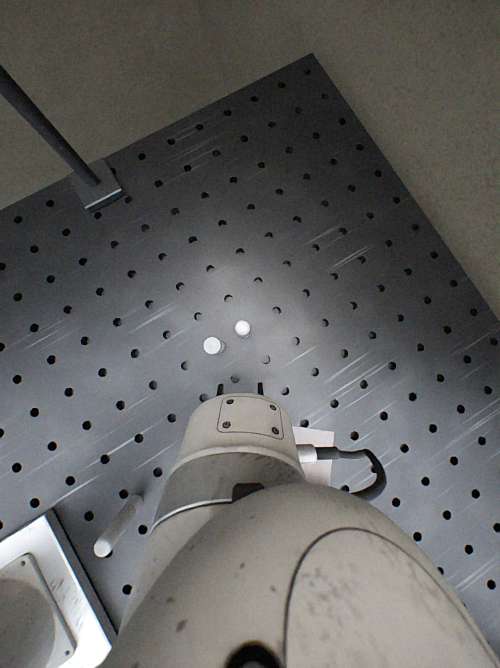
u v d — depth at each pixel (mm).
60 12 517
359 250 331
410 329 322
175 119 849
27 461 289
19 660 217
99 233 321
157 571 71
